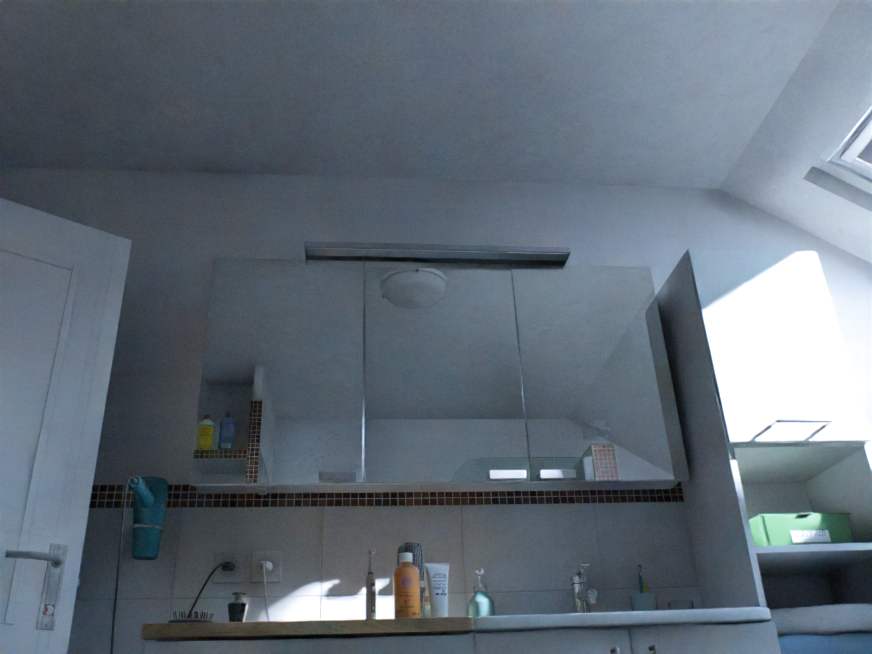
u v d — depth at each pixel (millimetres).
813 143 2681
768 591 2327
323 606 2195
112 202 2743
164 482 2202
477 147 2782
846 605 2052
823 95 2527
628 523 2390
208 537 2250
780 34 2378
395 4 2233
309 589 2212
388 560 2271
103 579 2169
